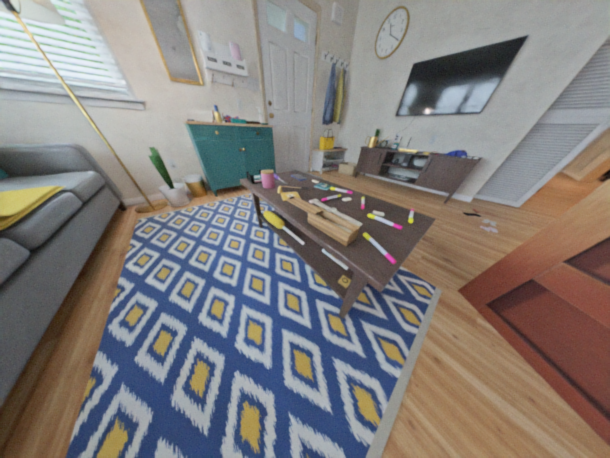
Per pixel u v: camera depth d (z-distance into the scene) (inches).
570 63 46.90
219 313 26.66
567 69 47.53
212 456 15.10
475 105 62.24
